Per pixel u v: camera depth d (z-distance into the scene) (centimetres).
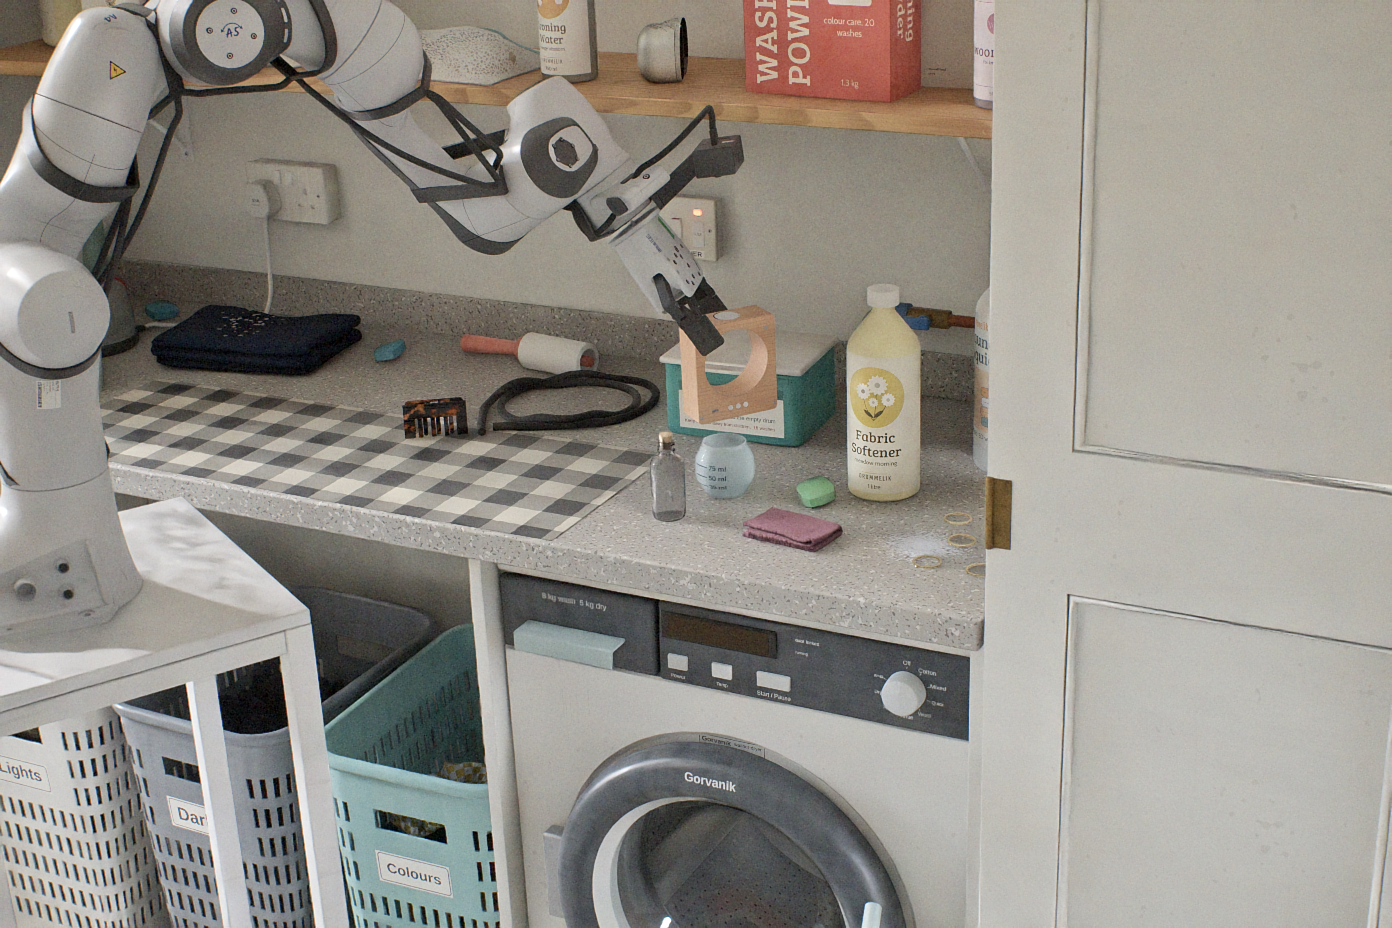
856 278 264.5
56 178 195.0
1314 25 167.7
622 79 250.0
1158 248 180.8
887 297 224.4
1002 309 189.0
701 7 260.9
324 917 220.4
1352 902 194.8
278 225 306.2
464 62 253.0
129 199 201.0
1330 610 184.5
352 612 308.4
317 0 202.2
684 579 217.1
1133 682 197.4
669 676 229.1
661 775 229.2
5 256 196.5
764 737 226.7
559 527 227.9
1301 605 185.6
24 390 198.0
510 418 259.8
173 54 197.7
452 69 253.3
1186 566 189.6
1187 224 178.8
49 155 195.3
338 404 269.9
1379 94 167.2
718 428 251.3
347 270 303.1
